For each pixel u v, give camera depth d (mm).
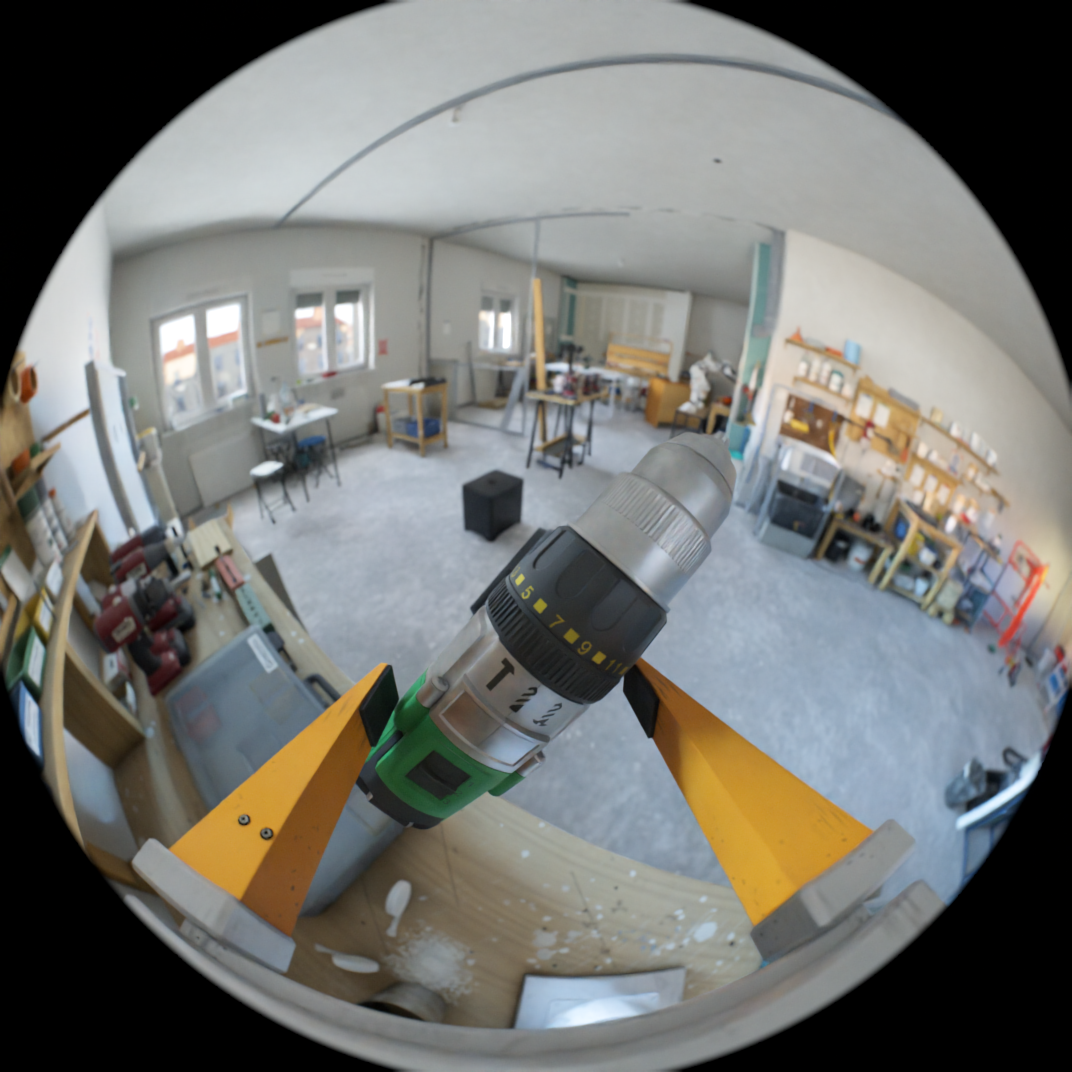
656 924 202
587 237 3480
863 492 2096
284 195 1228
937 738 768
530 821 344
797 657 1556
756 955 111
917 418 1607
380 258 3130
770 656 1581
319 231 2241
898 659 1399
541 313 3467
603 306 7290
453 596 1892
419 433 3480
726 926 174
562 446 3466
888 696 1179
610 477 3464
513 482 2362
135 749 205
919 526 1641
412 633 1636
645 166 1374
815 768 966
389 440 3814
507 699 97
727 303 5791
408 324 4061
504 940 191
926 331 1179
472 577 2041
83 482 467
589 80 512
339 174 1244
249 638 432
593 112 808
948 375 1190
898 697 1147
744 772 57
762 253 2168
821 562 2410
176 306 1338
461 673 107
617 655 98
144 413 1508
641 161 1312
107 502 752
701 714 84
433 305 4260
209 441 2327
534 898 248
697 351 6765
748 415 3242
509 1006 98
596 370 5753
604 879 270
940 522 1658
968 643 1291
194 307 1571
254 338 2331
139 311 977
